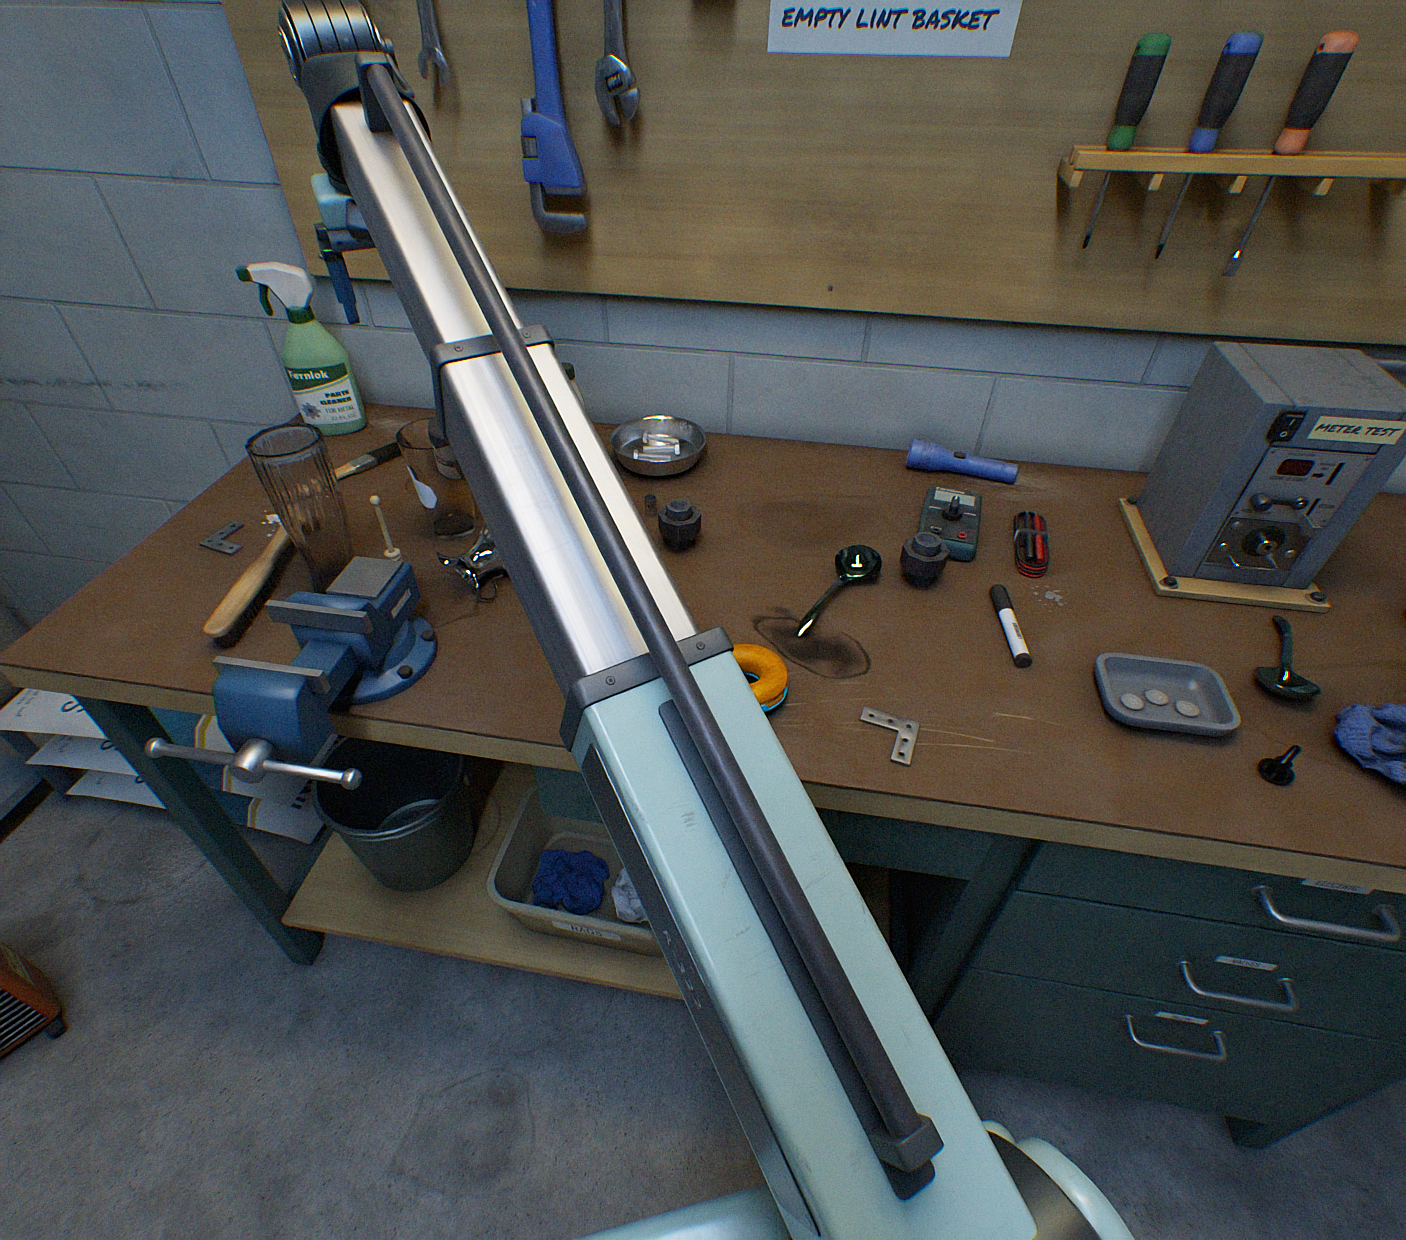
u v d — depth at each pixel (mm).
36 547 1780
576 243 1089
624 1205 1207
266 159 1103
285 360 1175
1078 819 719
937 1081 362
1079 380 1119
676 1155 1257
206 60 1031
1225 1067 1059
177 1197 1211
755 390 1216
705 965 361
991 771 758
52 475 1612
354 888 1412
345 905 1387
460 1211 1199
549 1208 1203
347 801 1399
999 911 899
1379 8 799
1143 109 830
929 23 863
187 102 1071
